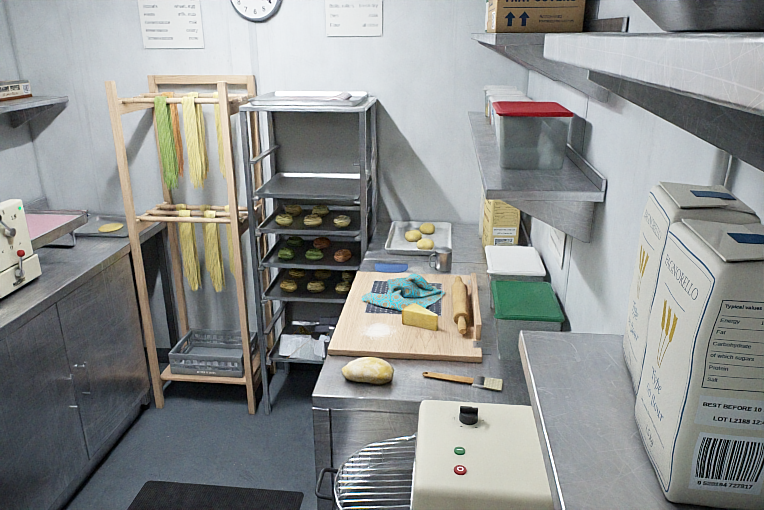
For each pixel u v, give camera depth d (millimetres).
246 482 2550
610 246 1307
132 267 3287
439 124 2834
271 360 2905
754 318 395
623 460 505
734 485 441
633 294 618
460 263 2482
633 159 1168
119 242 2758
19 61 2955
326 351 2054
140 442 2804
